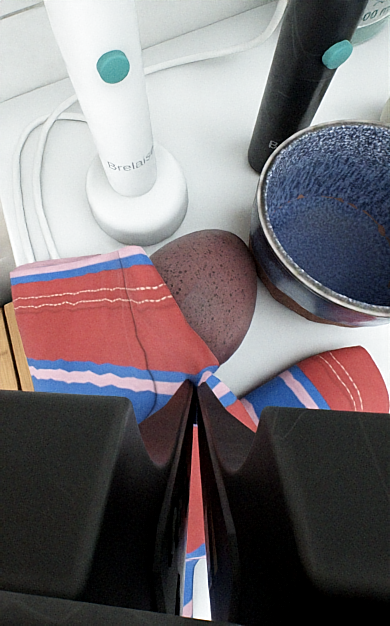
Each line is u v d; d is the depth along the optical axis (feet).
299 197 0.653
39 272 0.669
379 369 0.577
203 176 0.759
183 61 0.888
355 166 0.575
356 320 0.443
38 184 0.774
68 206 0.761
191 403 0.343
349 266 0.625
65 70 0.913
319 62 0.478
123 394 0.498
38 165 0.789
